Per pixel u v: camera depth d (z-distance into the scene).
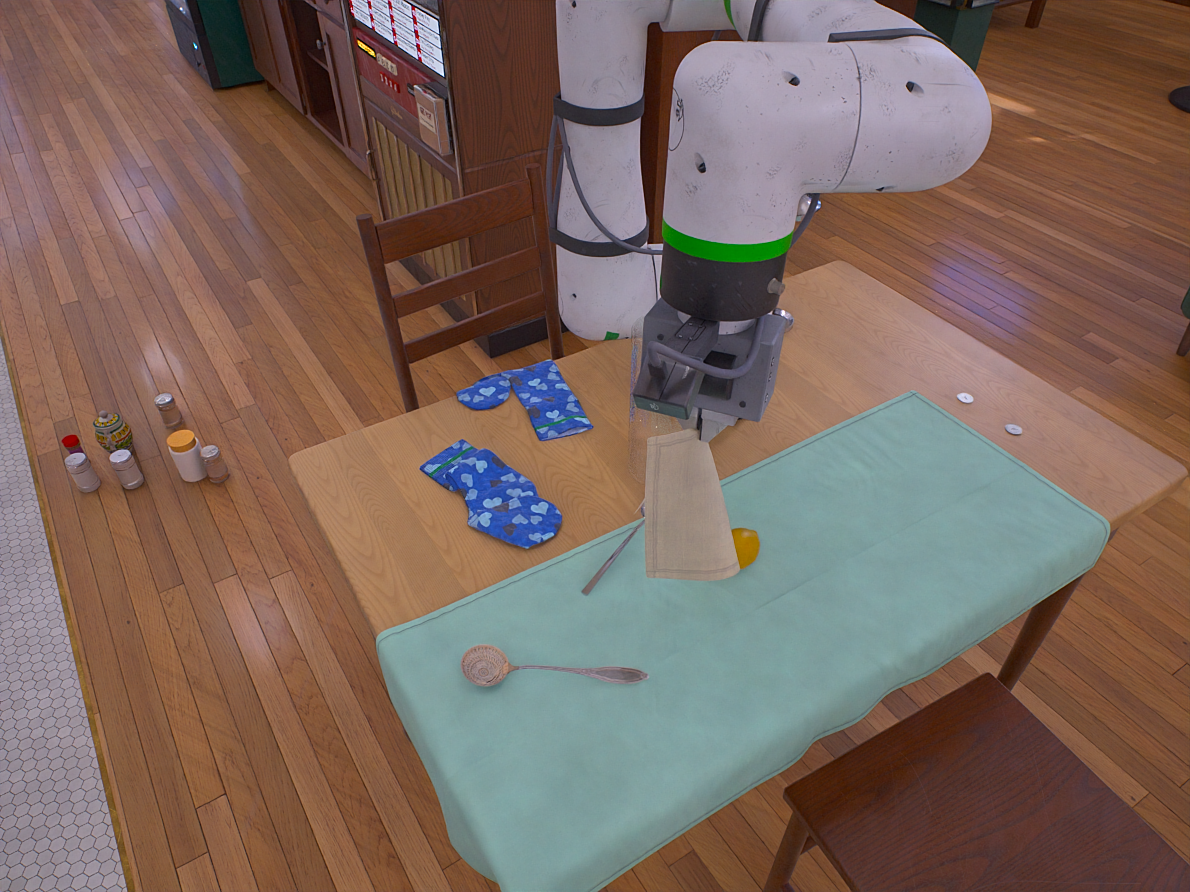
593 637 1.007
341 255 3.189
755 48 0.594
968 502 1.173
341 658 1.877
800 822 1.188
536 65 2.211
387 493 1.186
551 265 1.788
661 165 2.536
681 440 0.785
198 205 3.491
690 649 0.994
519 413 1.316
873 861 1.103
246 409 2.517
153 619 1.954
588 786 0.872
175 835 1.590
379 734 1.742
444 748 0.901
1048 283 3.045
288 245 3.246
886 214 3.436
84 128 4.088
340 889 1.519
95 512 2.206
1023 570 1.083
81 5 5.625
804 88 0.585
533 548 1.111
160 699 1.801
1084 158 3.838
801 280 1.607
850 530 1.134
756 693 0.952
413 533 1.131
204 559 2.088
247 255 3.188
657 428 1.289
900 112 0.596
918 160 0.617
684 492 0.830
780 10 0.782
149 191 3.586
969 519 1.149
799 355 1.429
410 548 1.111
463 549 1.110
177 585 2.028
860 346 1.448
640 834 0.856
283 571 2.060
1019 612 1.114
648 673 0.971
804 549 1.109
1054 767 1.198
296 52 3.683
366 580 1.072
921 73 0.597
